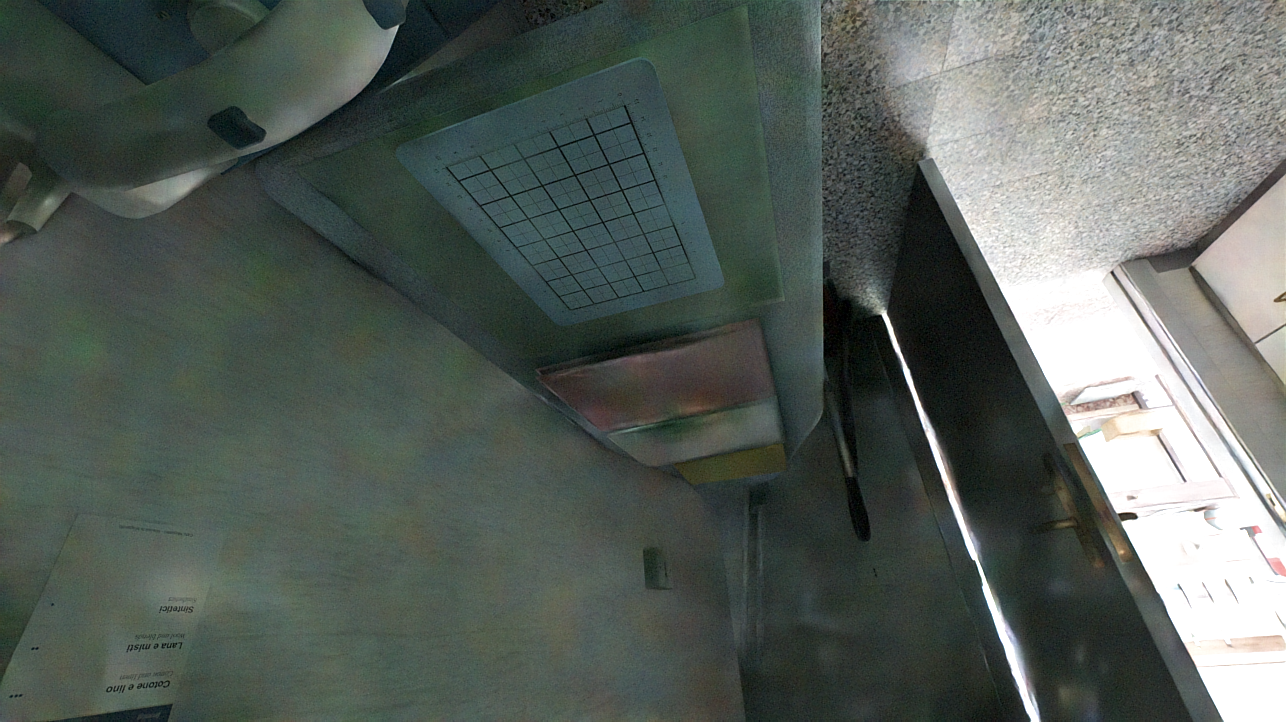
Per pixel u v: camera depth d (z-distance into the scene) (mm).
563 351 577
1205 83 1369
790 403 777
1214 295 1922
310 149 323
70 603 244
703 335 552
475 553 547
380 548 428
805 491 2068
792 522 2030
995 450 1418
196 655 289
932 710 1652
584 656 735
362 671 387
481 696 508
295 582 352
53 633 236
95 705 244
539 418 760
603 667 787
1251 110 1462
